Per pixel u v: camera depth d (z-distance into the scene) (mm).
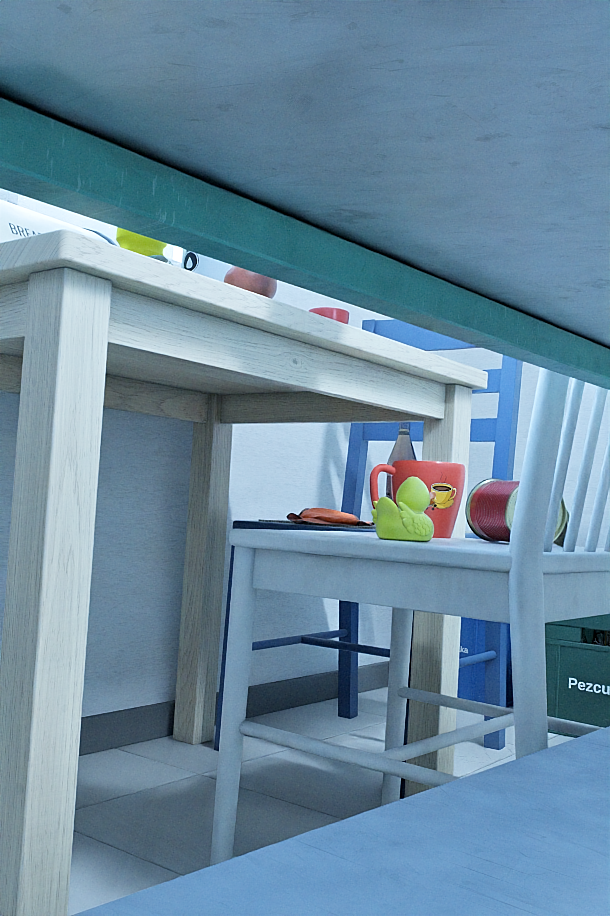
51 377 887
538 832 493
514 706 933
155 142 430
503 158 424
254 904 384
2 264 917
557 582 993
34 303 913
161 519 1871
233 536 1180
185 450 1923
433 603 1005
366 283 574
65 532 891
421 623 1525
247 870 419
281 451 2178
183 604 1864
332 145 421
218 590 1870
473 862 445
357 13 308
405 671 1468
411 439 2096
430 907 391
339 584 1090
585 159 420
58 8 316
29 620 878
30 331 913
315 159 439
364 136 409
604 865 451
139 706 1830
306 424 2254
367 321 2200
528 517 934
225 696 1175
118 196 429
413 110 379
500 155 421
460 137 404
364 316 2451
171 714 1882
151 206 444
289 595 2210
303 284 560
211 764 1696
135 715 1804
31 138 394
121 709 1793
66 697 895
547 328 761
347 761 1063
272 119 396
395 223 529
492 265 606
